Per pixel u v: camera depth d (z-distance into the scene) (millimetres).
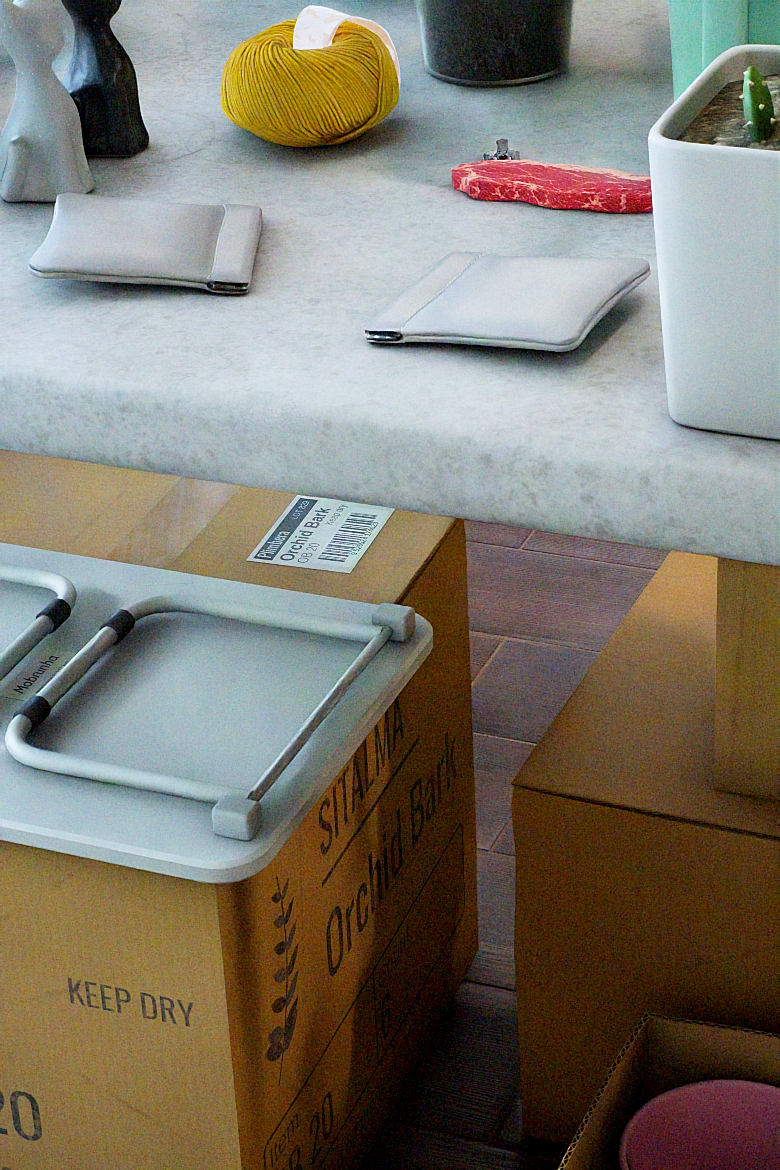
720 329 1069
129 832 1456
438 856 1869
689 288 1065
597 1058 1757
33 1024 1580
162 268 1254
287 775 1500
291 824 1466
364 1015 1757
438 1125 1831
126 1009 1547
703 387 1087
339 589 1724
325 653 1620
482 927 2031
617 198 1322
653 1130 1629
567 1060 1769
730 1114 1646
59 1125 1615
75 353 1201
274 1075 1609
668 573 1909
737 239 1044
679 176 1040
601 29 1600
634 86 1502
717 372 1080
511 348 1184
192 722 1556
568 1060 1768
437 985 1910
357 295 1247
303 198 1365
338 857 1663
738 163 1026
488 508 1124
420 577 1743
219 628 1653
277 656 1619
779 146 1047
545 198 1335
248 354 1191
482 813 2169
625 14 1625
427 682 1789
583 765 1689
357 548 1772
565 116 1461
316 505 1831
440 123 1460
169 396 1164
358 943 1724
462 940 1958
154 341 1209
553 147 1417
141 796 1488
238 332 1214
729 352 1073
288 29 1448
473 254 1261
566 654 2390
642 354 1172
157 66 1574
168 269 1254
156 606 1661
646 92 1491
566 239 1298
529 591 2497
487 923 2035
